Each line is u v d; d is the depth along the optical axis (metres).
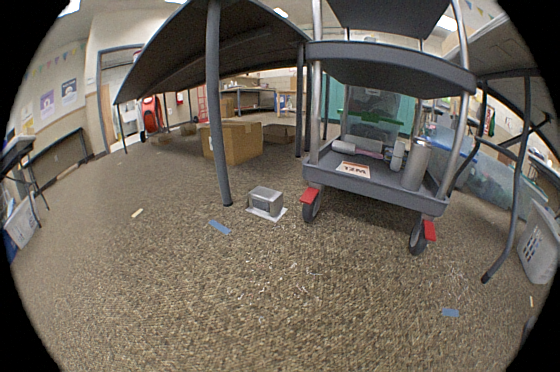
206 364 0.165
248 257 0.400
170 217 0.521
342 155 0.658
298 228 0.496
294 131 1.341
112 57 2.002
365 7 0.305
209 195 0.655
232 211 0.565
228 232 0.475
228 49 0.729
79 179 0.930
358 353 0.186
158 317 0.221
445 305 0.207
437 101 2.612
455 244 0.360
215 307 0.275
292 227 0.500
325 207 0.588
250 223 0.514
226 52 0.779
